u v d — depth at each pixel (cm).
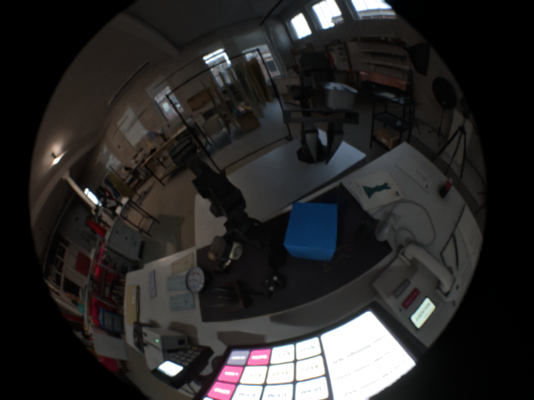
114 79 144.2
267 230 32.0
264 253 40.7
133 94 312.6
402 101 58.0
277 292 31.5
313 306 25.5
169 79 345.4
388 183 35.0
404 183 31.6
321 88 11.8
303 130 23.2
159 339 17.3
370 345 5.2
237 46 323.5
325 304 24.5
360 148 145.6
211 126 270.1
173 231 186.4
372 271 23.9
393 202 31.0
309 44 264.5
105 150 402.6
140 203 339.7
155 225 222.5
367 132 158.6
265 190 73.3
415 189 27.7
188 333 27.6
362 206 36.1
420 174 28.5
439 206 17.9
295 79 231.3
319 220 28.8
